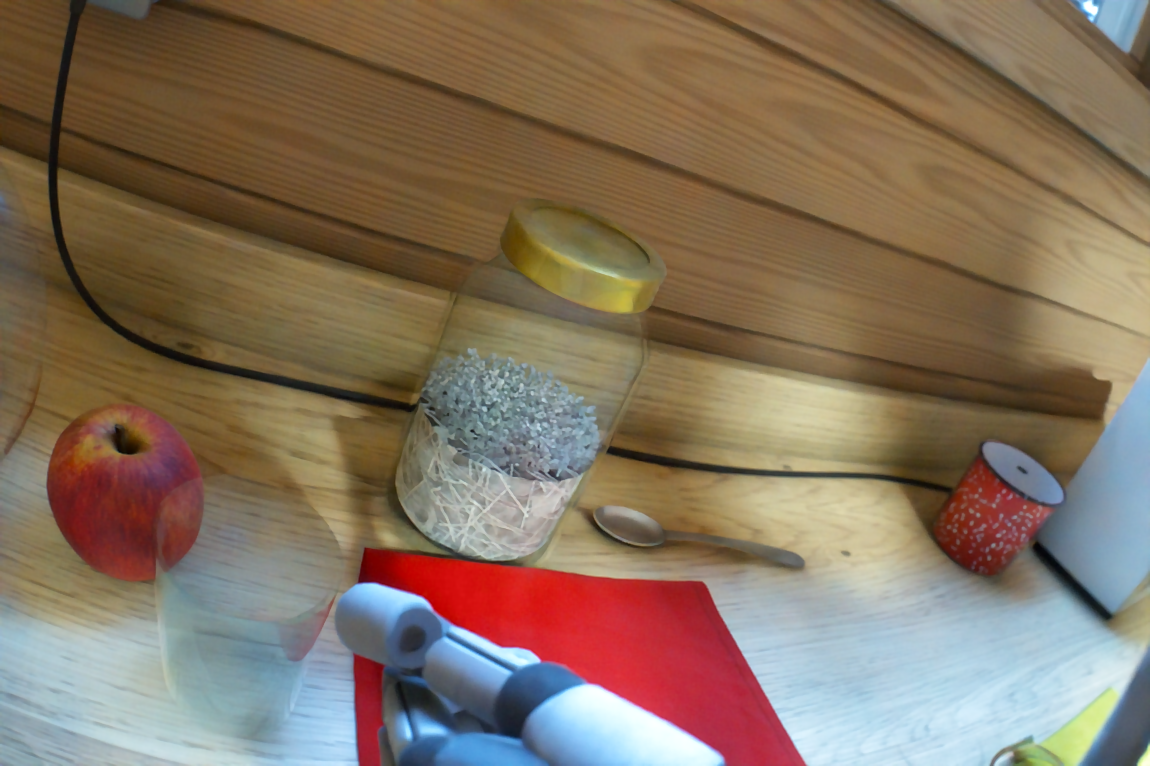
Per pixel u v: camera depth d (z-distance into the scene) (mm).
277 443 351
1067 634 424
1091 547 483
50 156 295
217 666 212
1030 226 582
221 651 220
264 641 236
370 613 128
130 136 366
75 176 356
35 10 324
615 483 449
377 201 422
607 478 451
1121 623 452
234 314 399
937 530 513
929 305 576
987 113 524
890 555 473
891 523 517
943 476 627
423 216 433
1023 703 340
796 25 455
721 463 520
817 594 406
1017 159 550
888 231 534
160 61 358
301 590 271
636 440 507
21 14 321
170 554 219
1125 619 459
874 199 520
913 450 612
